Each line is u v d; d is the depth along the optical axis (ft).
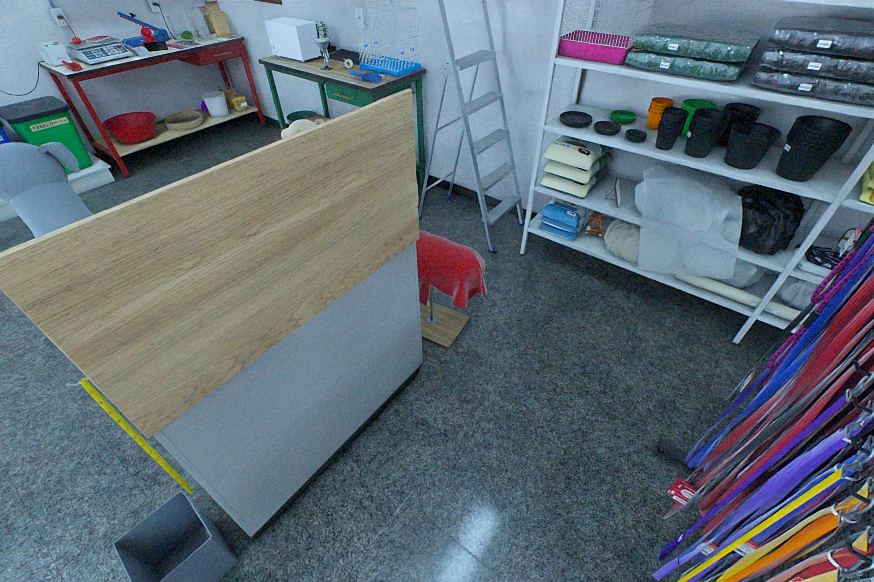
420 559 4.935
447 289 6.465
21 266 2.164
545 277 8.652
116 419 4.108
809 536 2.094
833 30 4.707
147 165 12.667
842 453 2.590
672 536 5.085
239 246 3.142
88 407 6.498
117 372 2.794
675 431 6.096
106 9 11.654
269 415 4.261
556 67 7.907
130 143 12.198
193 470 3.740
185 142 13.894
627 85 7.338
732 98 6.539
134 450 5.972
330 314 4.378
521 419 6.266
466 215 10.422
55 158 3.230
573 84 7.886
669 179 6.669
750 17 5.918
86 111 12.206
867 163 4.994
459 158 10.552
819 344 2.850
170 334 2.987
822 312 3.025
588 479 5.601
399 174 4.289
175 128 12.923
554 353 7.182
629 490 5.490
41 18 10.746
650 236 7.443
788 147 5.534
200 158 12.985
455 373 6.896
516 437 6.054
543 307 8.007
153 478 5.674
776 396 3.277
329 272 4.052
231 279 3.204
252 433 4.166
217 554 4.543
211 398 3.567
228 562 4.769
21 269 2.169
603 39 6.755
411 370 6.519
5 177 2.983
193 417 3.497
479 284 6.482
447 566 4.879
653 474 5.640
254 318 3.542
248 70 13.549
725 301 7.004
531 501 5.402
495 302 8.122
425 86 9.989
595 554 4.953
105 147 12.110
